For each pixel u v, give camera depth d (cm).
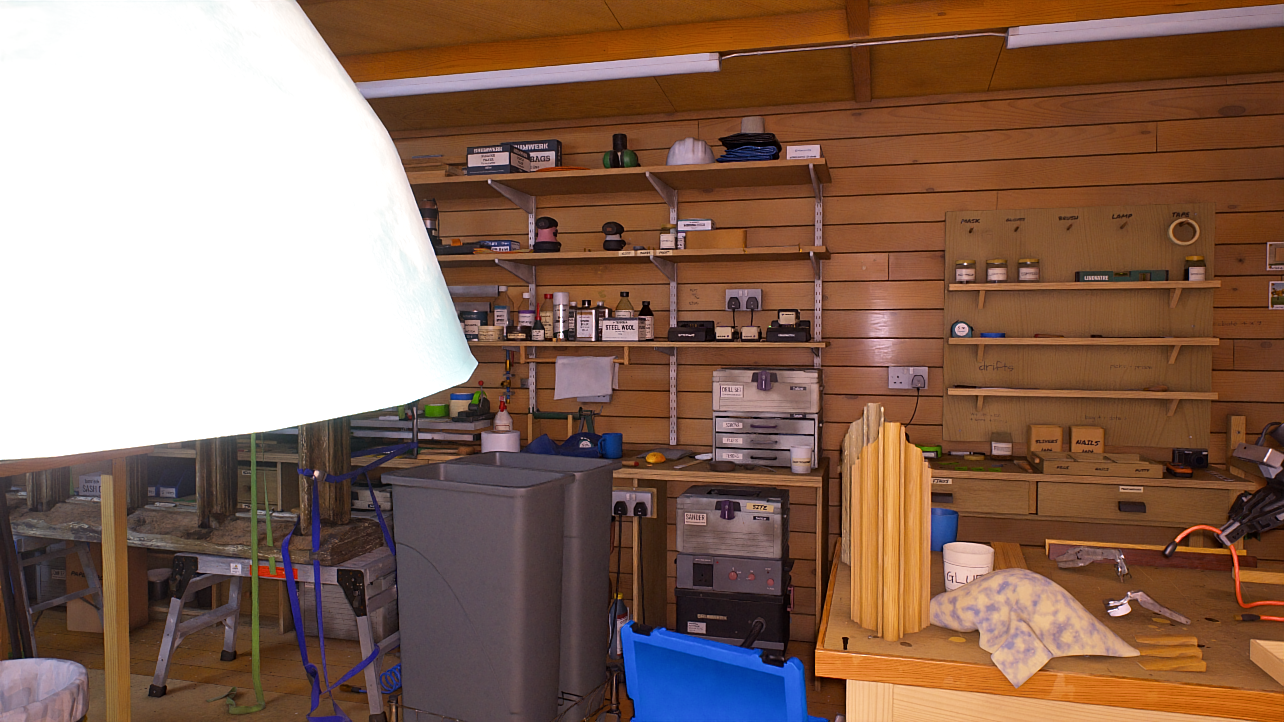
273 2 15.1
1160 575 171.1
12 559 222.6
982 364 330.8
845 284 349.1
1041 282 324.4
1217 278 314.8
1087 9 251.4
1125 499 287.3
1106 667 124.2
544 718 239.1
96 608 352.9
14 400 10.3
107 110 11.5
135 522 317.4
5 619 248.8
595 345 340.8
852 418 350.2
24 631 229.3
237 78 13.1
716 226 362.0
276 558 292.5
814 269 332.8
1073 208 320.7
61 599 337.8
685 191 364.9
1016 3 256.2
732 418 329.6
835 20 269.9
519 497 226.7
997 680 124.3
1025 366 326.8
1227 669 123.5
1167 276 308.4
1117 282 309.1
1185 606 151.7
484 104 361.3
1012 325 327.5
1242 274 312.7
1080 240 320.4
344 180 14.4
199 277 11.8
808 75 321.8
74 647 351.5
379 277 14.6
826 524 336.8
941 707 133.2
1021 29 256.4
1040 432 318.5
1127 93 320.3
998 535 337.3
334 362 13.2
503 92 347.1
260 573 294.8
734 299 354.8
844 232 348.5
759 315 358.6
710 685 208.9
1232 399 314.9
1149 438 316.7
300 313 12.9
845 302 349.4
